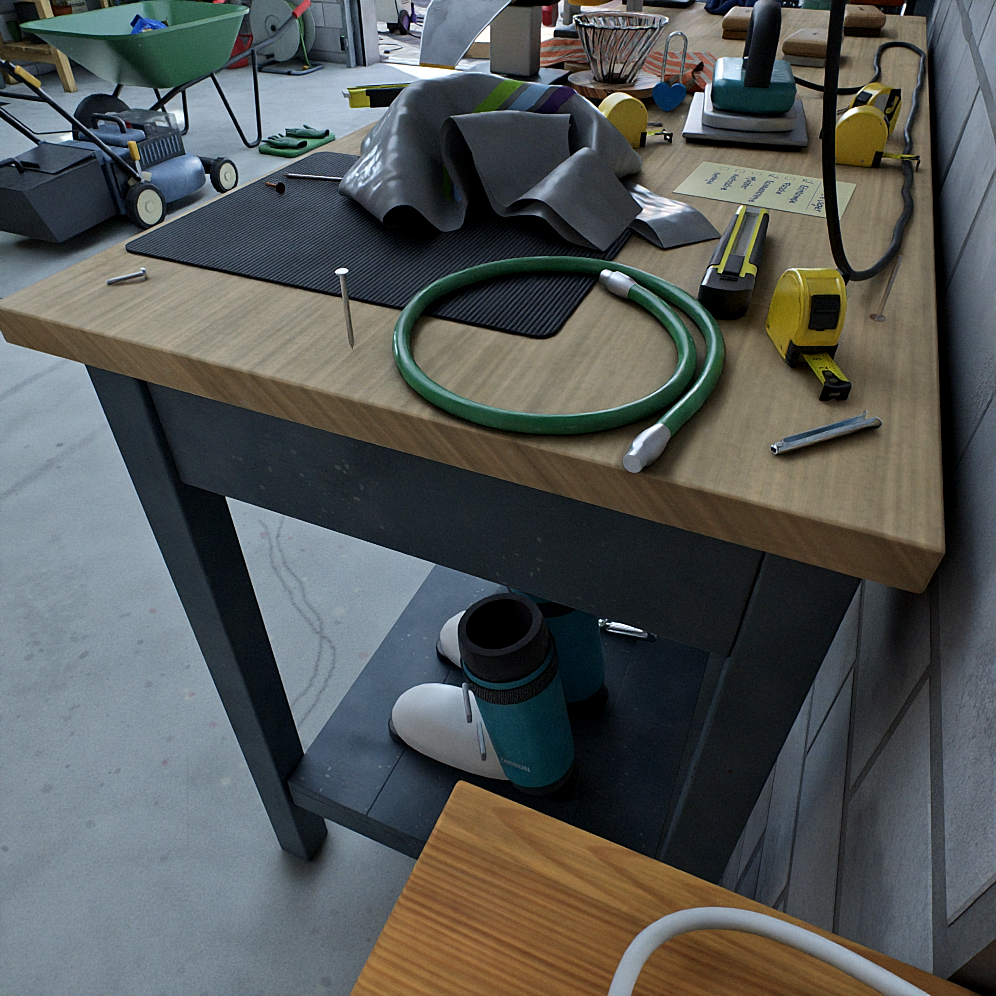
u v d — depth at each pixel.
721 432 0.400
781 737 0.497
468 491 0.486
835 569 0.362
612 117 0.761
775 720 0.489
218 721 1.243
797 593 0.418
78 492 1.688
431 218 0.592
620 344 0.473
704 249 0.589
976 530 0.369
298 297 0.520
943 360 0.553
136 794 1.146
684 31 1.338
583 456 0.384
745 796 0.553
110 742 1.213
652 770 0.943
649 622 0.493
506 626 0.832
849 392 0.431
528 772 0.855
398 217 0.622
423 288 0.503
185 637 1.376
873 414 0.414
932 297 0.526
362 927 1.005
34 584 1.474
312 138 3.728
